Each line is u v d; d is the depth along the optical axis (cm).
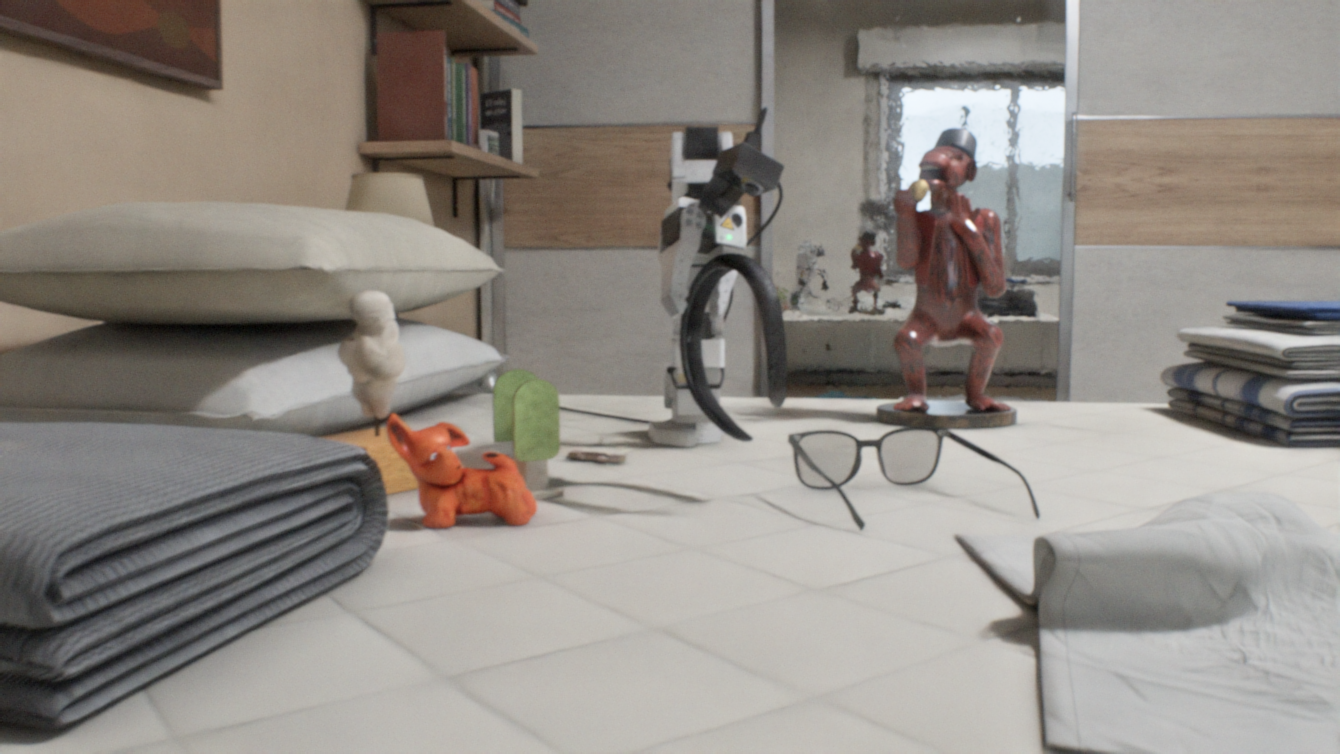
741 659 52.2
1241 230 286.0
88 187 148.1
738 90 301.8
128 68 156.1
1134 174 288.6
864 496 89.9
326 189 219.7
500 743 42.8
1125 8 284.9
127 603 47.1
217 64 174.2
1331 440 112.8
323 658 52.2
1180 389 141.2
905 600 61.5
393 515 83.1
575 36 306.9
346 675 50.0
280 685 48.7
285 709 46.0
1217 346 131.8
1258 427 119.7
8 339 133.6
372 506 67.9
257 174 192.9
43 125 139.0
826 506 86.1
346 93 227.9
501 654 52.9
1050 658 50.4
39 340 139.1
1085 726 43.1
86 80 147.1
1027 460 106.5
